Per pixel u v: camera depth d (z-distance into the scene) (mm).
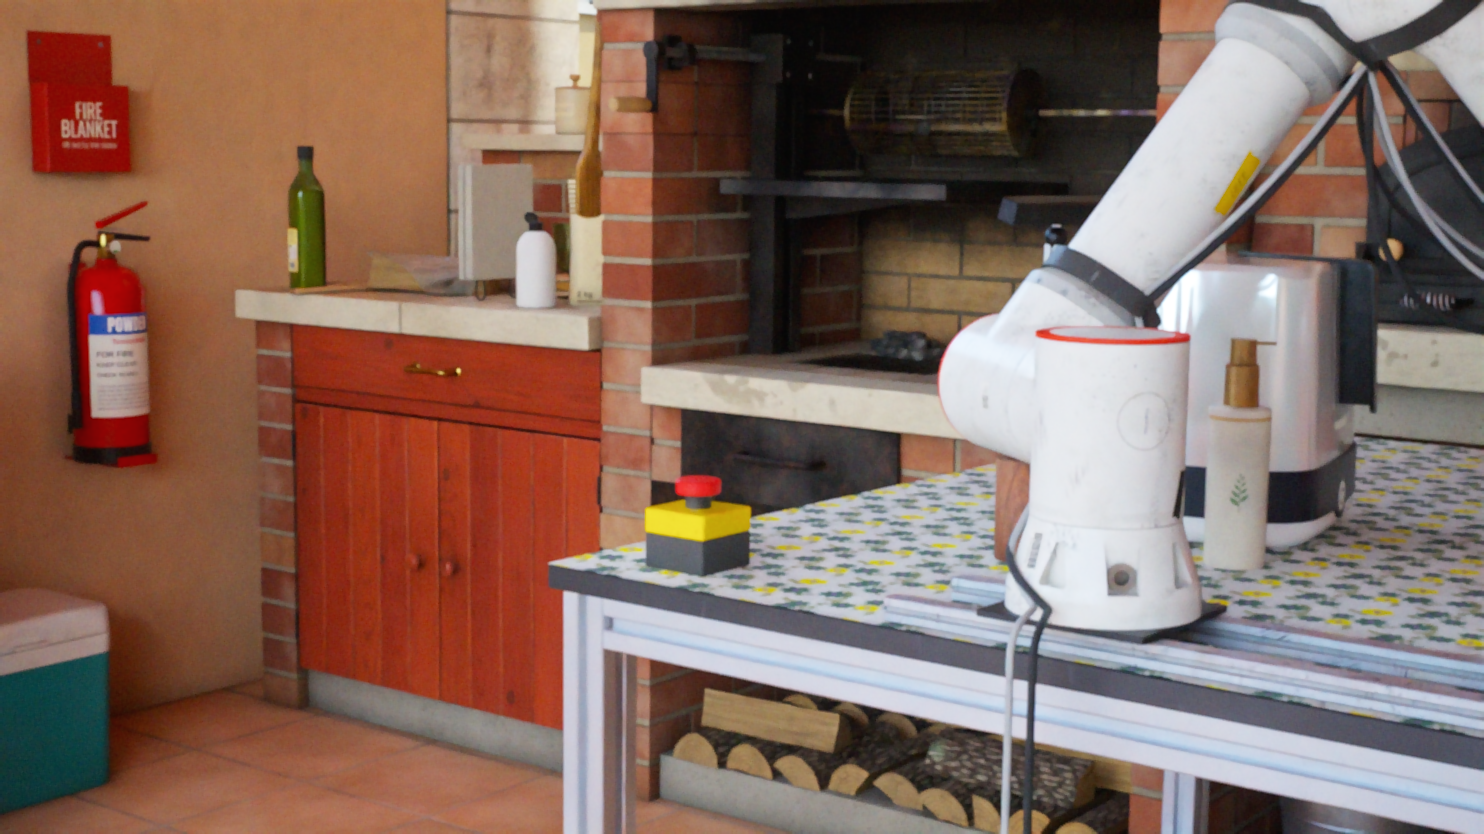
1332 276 1937
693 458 3541
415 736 4094
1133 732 1505
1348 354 1981
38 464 4022
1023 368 1575
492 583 3891
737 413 3450
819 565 1838
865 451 3321
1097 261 1639
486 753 3986
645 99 3445
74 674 3682
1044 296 1643
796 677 1683
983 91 3883
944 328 3989
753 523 2038
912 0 3258
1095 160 3756
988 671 1554
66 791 3697
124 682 4233
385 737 4085
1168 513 1514
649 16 3514
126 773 3836
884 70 4013
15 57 3899
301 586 4231
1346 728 1380
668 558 1805
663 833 3537
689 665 1755
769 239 3759
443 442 3933
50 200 3989
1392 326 2807
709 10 3561
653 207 3558
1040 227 3838
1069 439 1506
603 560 1850
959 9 3897
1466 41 1562
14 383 3962
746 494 3479
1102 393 1490
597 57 3662
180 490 4302
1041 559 1525
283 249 4464
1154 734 1495
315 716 4228
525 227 4026
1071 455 1506
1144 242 1645
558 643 3803
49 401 4028
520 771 3875
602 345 3665
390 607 4073
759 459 3395
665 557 1807
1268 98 1657
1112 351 1484
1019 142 3612
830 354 3813
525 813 3633
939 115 3634
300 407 4176
